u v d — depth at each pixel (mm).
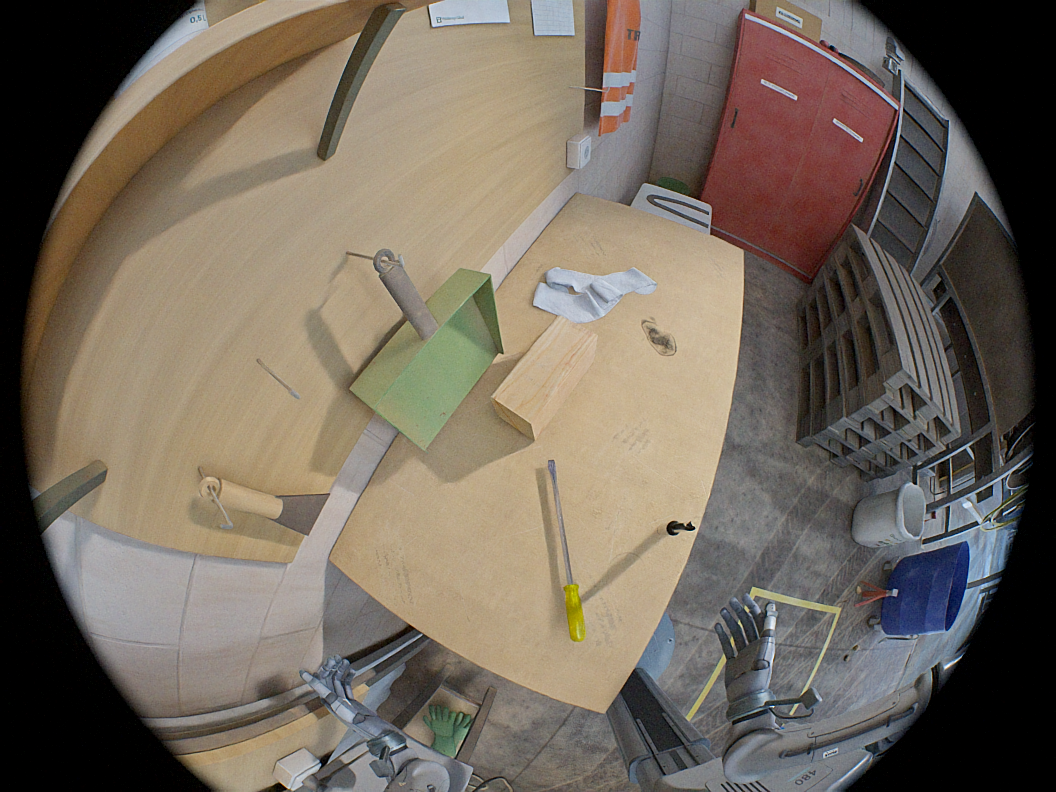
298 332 292
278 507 281
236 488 221
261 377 262
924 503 647
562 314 694
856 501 1143
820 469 1280
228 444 237
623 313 691
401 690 956
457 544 497
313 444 370
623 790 585
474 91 332
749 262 2013
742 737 132
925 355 615
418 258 432
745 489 1304
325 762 238
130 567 92
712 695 838
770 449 1377
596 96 727
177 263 128
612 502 515
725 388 593
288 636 392
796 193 1425
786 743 80
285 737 138
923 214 614
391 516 521
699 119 1679
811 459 1316
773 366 1595
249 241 191
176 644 122
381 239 350
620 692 706
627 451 553
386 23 84
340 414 406
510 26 280
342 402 402
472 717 773
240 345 225
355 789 172
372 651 822
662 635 1012
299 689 370
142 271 96
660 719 485
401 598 453
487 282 442
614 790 594
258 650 303
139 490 120
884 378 724
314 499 357
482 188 485
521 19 281
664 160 2193
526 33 316
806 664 768
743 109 1156
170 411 159
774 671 815
